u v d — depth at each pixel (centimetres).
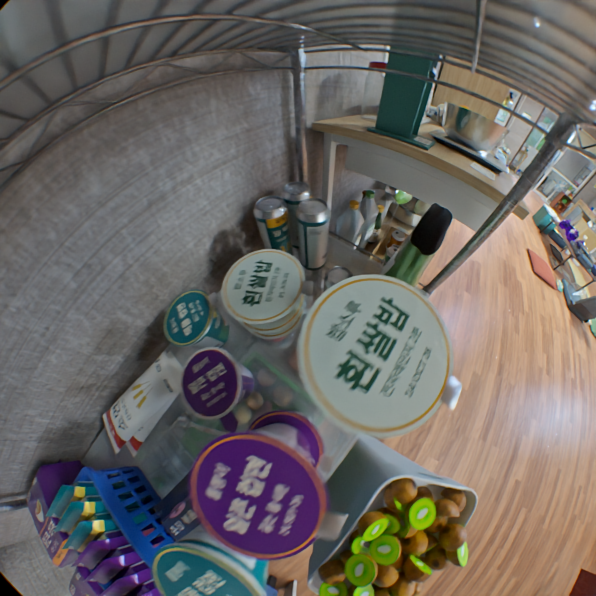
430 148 25.8
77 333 15.0
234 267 26.7
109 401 23.1
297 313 27.7
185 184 21.9
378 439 63.0
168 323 24.1
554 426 47.5
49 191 6.6
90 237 13.3
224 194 29.3
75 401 15.3
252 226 40.8
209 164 23.2
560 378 62.7
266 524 6.3
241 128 23.2
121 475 13.4
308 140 37.2
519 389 65.9
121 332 22.8
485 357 78.6
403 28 5.5
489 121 18.8
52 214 7.9
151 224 20.6
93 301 16.5
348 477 32.0
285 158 35.7
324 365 11.8
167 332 23.3
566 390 56.9
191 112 15.5
